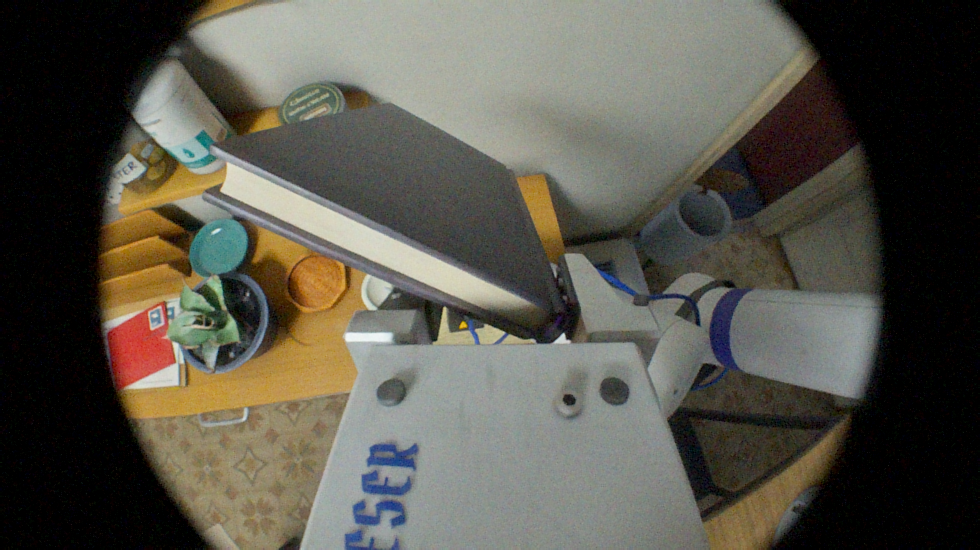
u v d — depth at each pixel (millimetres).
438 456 60
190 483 1126
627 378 72
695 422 1344
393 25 342
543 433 63
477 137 552
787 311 297
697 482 1136
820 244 1404
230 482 1150
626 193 871
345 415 67
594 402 68
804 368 274
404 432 64
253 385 504
